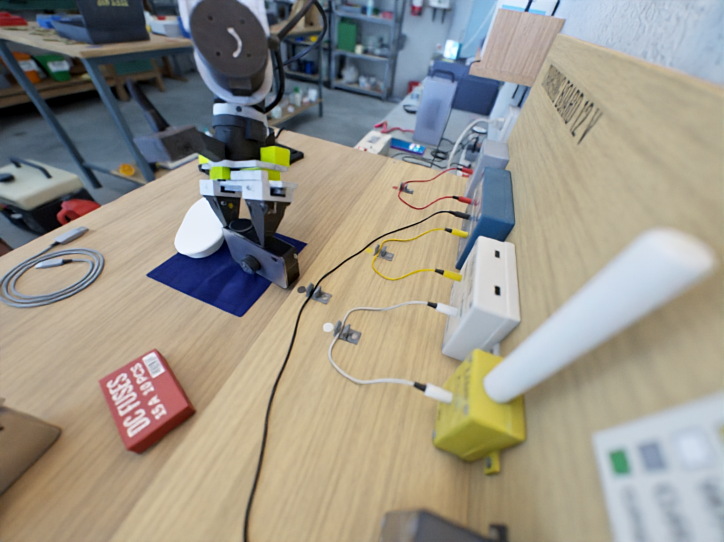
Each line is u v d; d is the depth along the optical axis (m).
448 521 0.136
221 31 0.224
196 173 0.571
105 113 2.693
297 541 0.206
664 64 0.231
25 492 0.216
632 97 0.193
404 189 0.596
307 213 0.517
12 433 0.208
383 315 0.359
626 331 0.134
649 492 0.100
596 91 0.250
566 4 0.630
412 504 0.229
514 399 0.200
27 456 0.223
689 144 0.134
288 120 3.122
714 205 0.112
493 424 0.188
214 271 0.393
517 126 0.532
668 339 0.113
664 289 0.101
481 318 0.262
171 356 0.303
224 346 0.318
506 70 0.672
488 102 1.441
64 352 0.293
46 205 1.362
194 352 0.309
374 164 0.696
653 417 0.107
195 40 0.219
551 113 0.356
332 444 0.252
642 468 0.105
